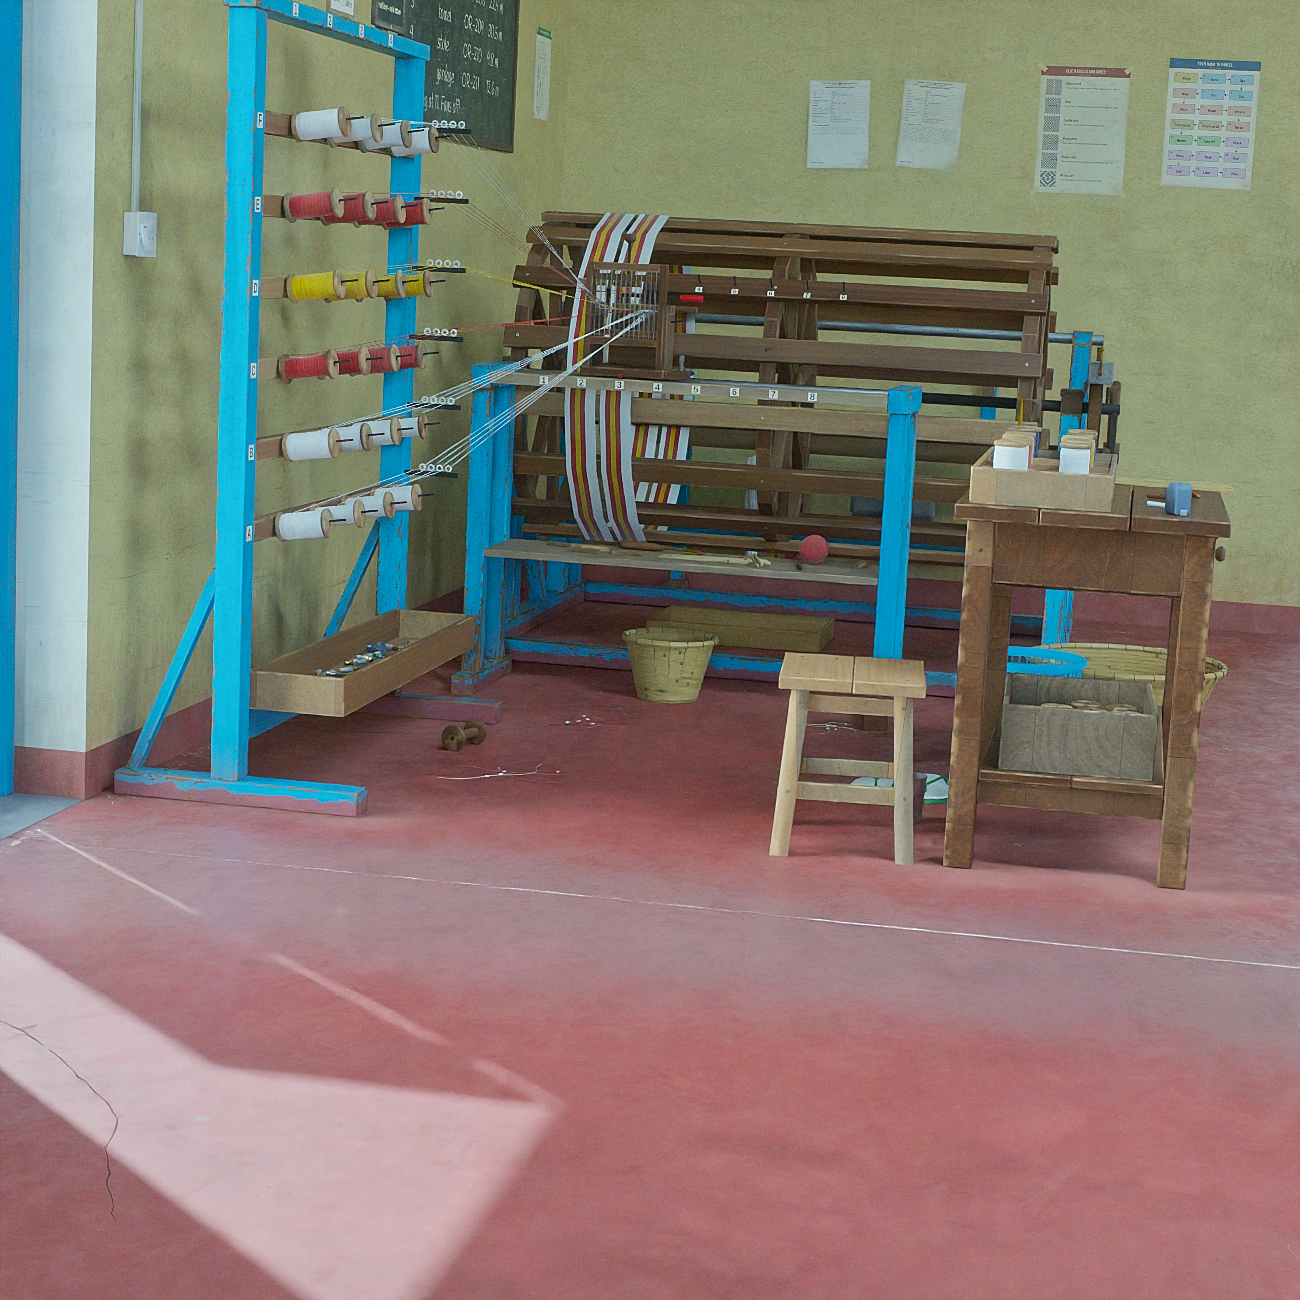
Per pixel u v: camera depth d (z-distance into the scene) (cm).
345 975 390.3
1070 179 828.0
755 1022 377.0
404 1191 302.0
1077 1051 370.8
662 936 422.4
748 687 676.6
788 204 848.0
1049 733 477.5
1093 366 678.6
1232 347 825.7
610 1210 299.4
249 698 507.2
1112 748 475.9
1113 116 822.1
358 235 645.4
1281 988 409.9
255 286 489.8
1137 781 475.4
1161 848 473.2
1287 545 831.6
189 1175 303.4
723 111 847.7
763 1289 278.5
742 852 485.9
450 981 390.0
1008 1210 305.9
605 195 860.1
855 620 811.7
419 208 560.7
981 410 834.1
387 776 538.9
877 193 841.5
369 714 609.2
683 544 711.1
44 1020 360.1
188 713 554.2
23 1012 363.3
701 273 857.4
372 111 648.4
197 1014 366.7
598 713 626.4
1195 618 465.5
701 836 497.7
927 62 831.8
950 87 831.3
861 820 519.7
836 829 510.2
